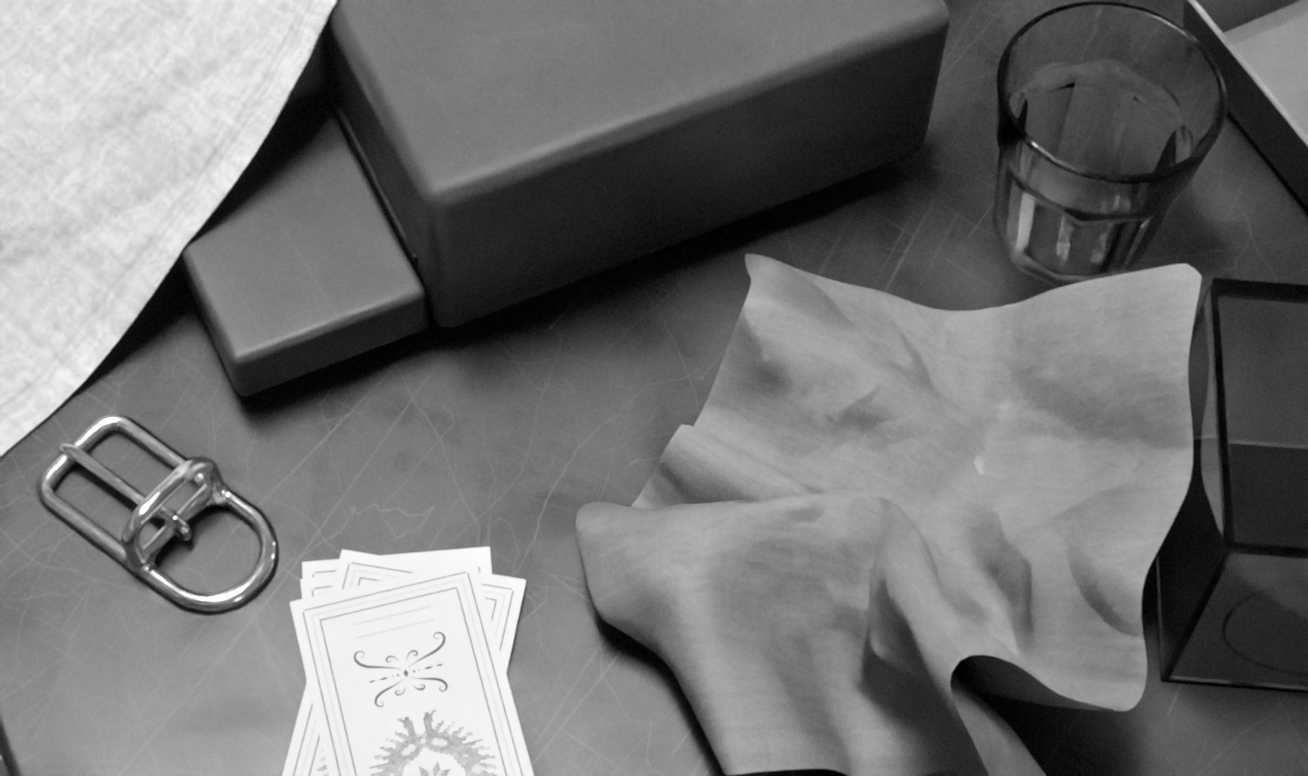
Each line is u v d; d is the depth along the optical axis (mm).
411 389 680
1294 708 638
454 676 630
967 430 669
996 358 687
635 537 616
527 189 637
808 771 623
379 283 662
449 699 627
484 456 669
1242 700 639
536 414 677
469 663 632
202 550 650
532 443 672
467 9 657
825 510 615
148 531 653
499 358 686
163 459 661
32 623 637
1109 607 603
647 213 673
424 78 644
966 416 672
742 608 609
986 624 640
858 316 680
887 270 708
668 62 650
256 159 683
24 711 623
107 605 640
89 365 673
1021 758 585
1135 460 633
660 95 644
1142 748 630
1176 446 619
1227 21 751
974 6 764
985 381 685
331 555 651
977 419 676
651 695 633
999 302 703
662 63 650
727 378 672
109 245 675
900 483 662
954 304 702
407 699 626
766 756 594
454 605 641
